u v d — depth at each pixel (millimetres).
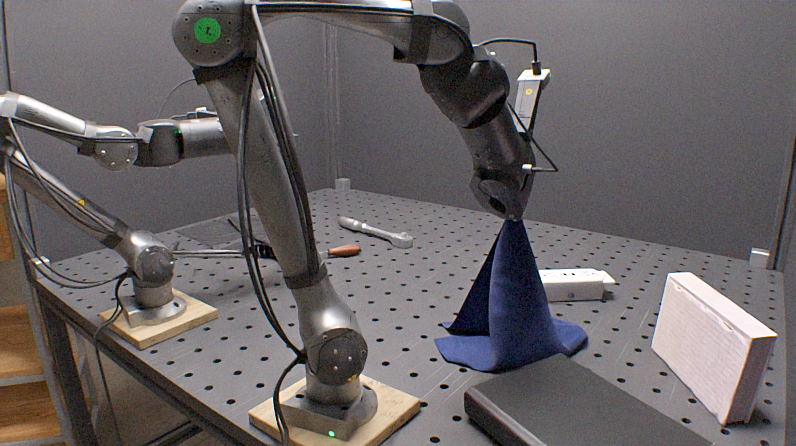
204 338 837
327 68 1765
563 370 660
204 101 1428
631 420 554
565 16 1281
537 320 750
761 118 1061
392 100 1675
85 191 1201
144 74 1269
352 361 559
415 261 1177
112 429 1785
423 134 1635
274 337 844
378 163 1771
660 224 1263
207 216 1506
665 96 1183
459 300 978
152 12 1249
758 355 566
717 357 618
